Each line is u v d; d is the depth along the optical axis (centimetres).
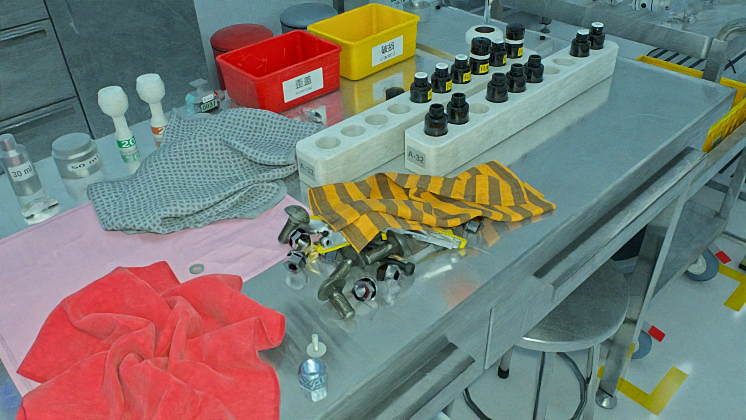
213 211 71.7
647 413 140.1
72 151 78.6
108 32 181.3
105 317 53.9
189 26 198.3
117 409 49.5
